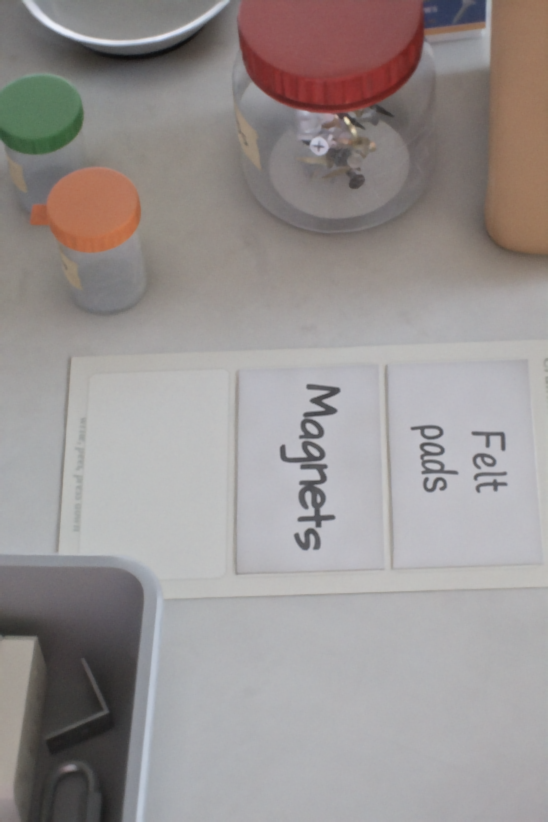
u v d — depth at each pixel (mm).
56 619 850
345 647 869
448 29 1039
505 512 899
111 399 942
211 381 944
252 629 876
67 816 832
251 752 846
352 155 982
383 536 896
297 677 863
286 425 929
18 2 1078
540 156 920
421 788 834
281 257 980
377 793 834
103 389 945
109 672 863
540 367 939
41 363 955
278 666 866
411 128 948
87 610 845
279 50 922
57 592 838
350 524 900
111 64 1052
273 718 854
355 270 974
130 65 1051
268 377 943
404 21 927
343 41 923
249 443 925
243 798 836
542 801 828
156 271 980
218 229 991
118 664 861
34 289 978
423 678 860
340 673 863
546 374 937
